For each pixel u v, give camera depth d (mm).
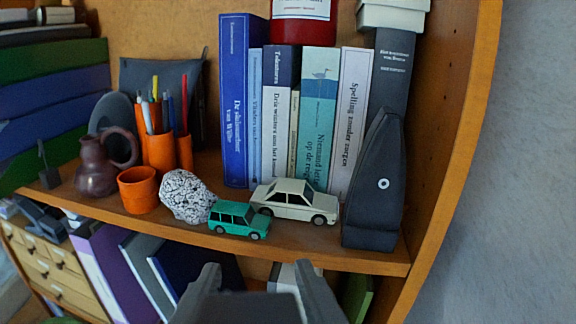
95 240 380
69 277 481
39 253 485
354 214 278
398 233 274
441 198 229
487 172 259
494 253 223
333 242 305
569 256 124
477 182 279
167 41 496
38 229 428
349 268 288
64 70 426
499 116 240
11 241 520
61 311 621
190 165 411
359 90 314
